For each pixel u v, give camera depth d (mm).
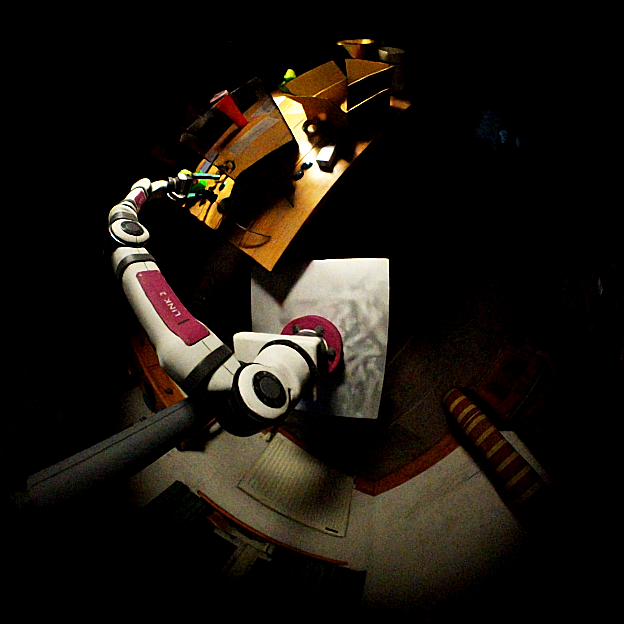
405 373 1037
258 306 503
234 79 409
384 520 641
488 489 293
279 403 170
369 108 252
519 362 552
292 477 854
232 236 437
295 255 568
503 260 751
